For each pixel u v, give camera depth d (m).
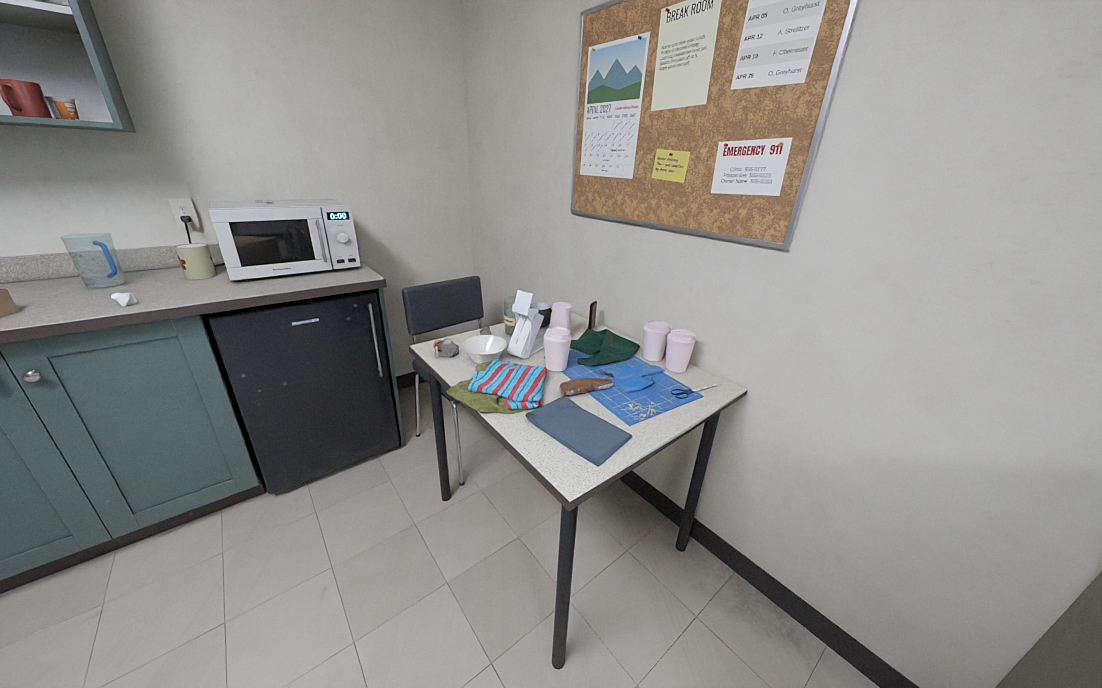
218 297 1.317
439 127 2.119
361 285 1.551
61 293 1.295
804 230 1.021
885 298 0.922
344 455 1.782
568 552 0.938
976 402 0.841
